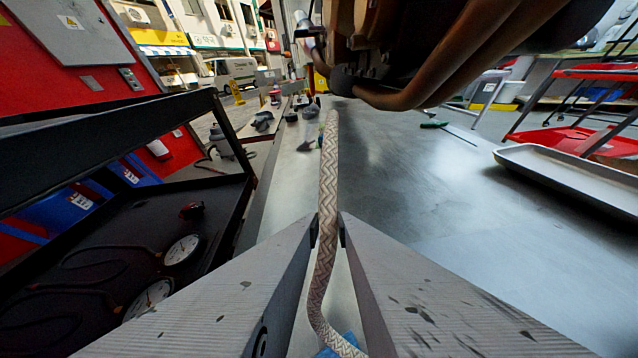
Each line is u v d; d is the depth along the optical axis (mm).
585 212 228
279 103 1114
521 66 2602
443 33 187
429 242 216
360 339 146
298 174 384
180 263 264
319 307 97
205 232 341
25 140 97
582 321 138
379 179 341
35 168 99
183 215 345
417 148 436
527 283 166
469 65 159
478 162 358
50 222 990
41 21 952
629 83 2218
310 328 156
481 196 274
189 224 367
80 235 355
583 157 1010
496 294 162
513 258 188
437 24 180
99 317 228
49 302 249
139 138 168
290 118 735
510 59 224
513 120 2320
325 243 81
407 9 168
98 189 1186
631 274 161
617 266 169
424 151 420
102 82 1288
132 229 368
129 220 394
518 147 342
